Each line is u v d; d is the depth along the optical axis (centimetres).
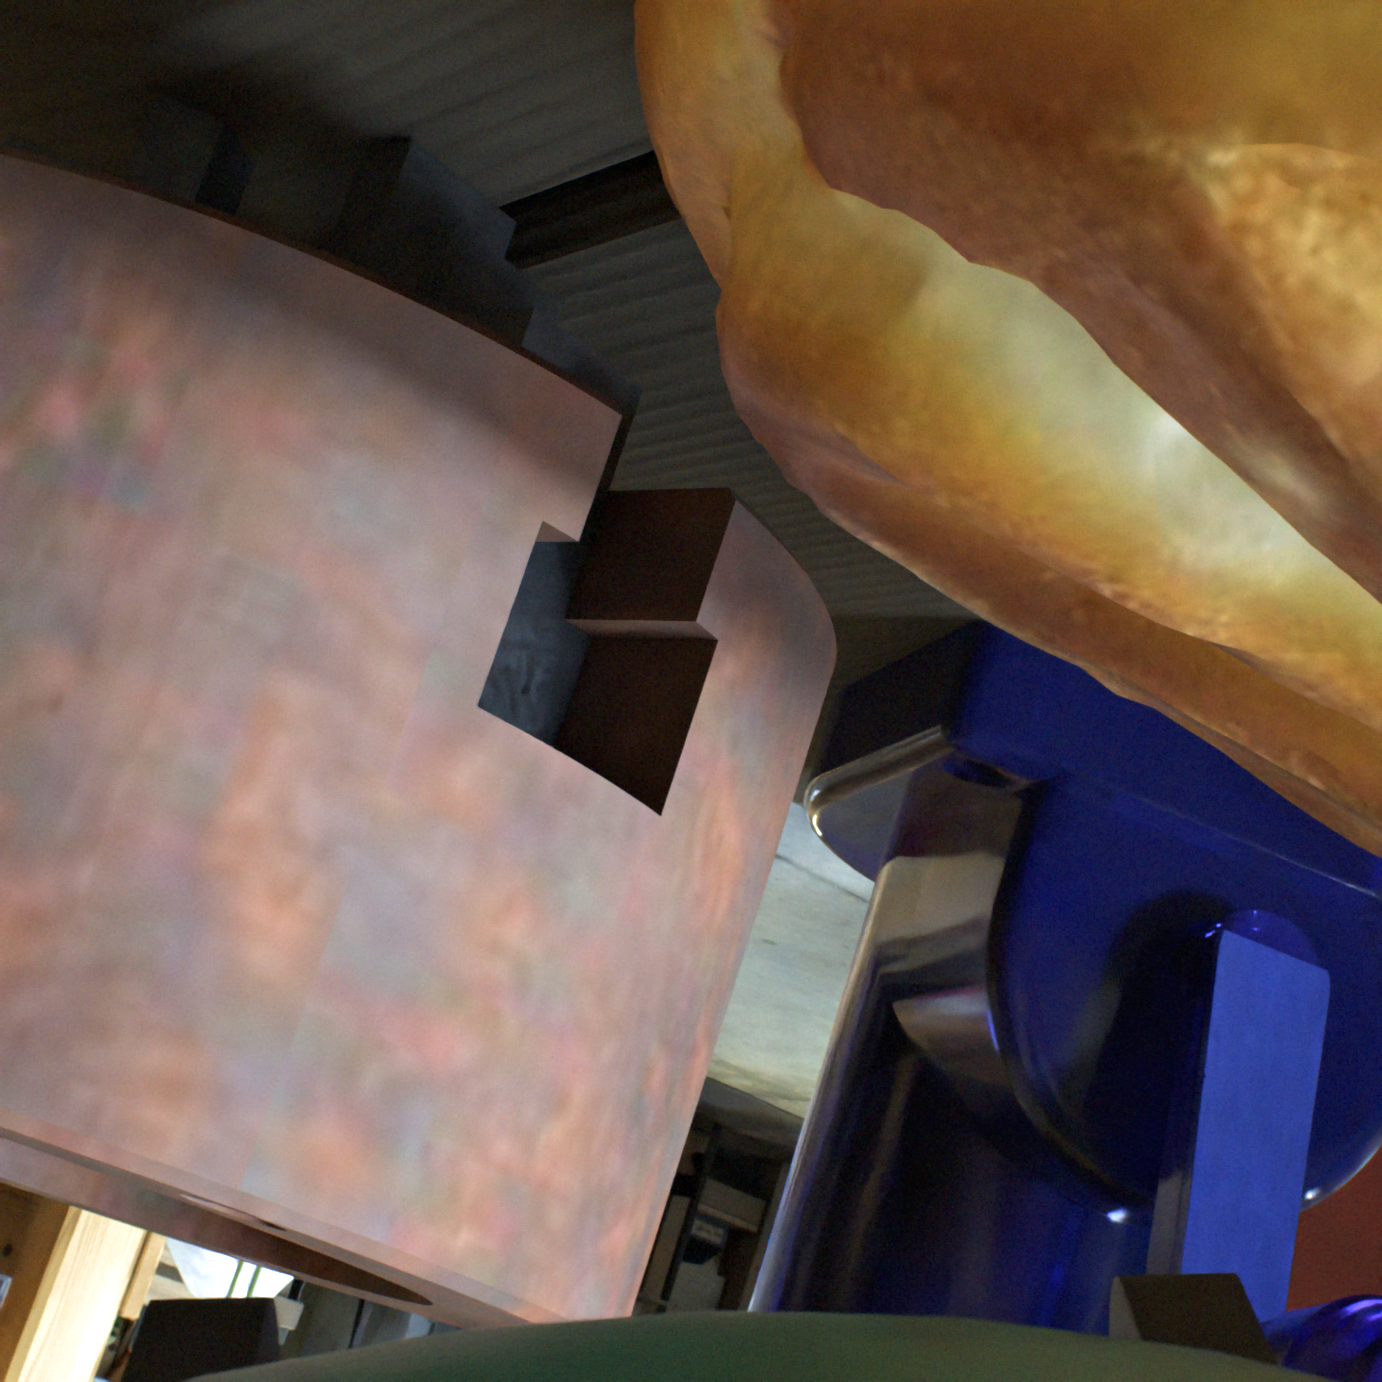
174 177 20.9
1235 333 9.6
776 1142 725.2
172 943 15.6
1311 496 10.1
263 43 19.8
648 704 18.4
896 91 10.2
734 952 19.5
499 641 16.8
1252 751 14.5
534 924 17.0
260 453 16.2
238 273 16.4
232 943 15.7
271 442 16.3
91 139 22.3
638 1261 19.0
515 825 16.8
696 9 12.2
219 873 15.7
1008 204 10.0
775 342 12.3
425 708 16.5
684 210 14.0
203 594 16.0
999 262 10.3
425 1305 20.6
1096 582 12.2
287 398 16.3
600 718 18.7
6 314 16.2
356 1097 16.1
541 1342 5.9
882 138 10.4
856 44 10.4
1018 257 10.2
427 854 16.4
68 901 15.4
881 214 11.8
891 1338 5.8
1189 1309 8.8
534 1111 17.1
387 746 16.3
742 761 18.7
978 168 10.0
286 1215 15.8
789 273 12.2
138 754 15.7
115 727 15.7
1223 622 12.4
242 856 15.8
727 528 18.2
